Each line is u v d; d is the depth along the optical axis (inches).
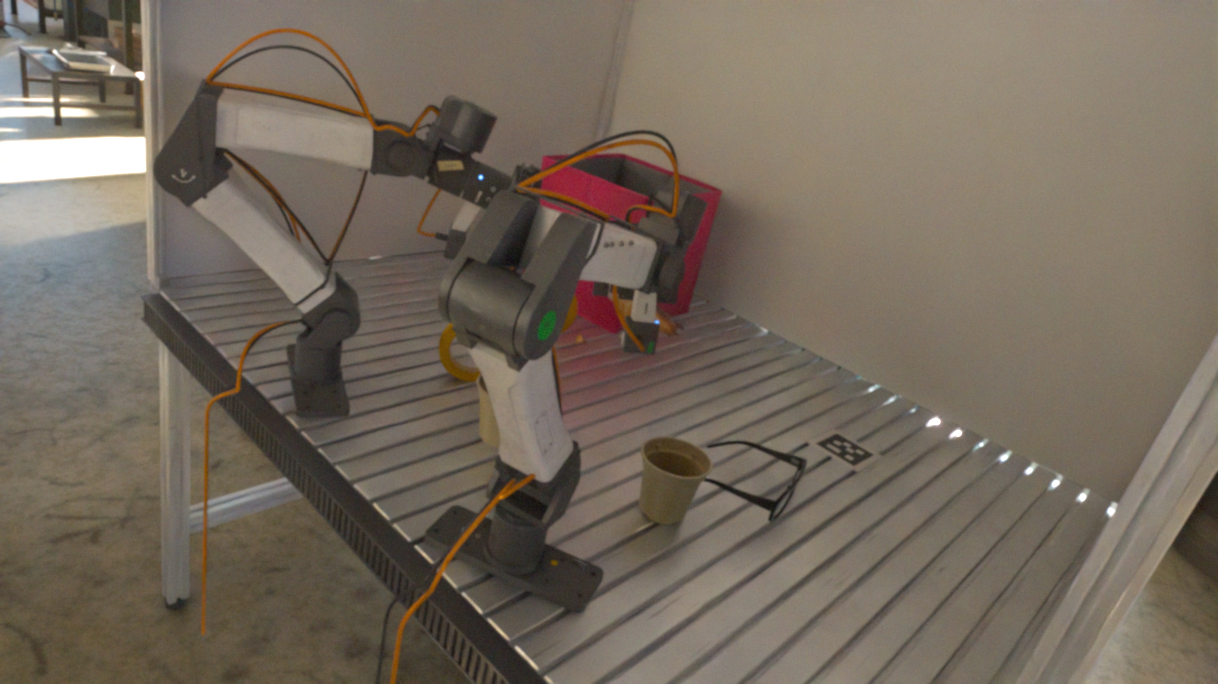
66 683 55.39
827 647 34.04
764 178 66.10
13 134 160.70
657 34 71.23
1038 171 52.19
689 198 35.26
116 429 81.81
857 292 62.07
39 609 60.37
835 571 39.04
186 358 46.75
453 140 40.43
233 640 61.34
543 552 34.70
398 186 63.22
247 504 63.43
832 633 34.91
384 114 59.61
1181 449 14.96
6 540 65.75
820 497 45.06
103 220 130.49
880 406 59.40
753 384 57.93
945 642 35.97
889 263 59.96
